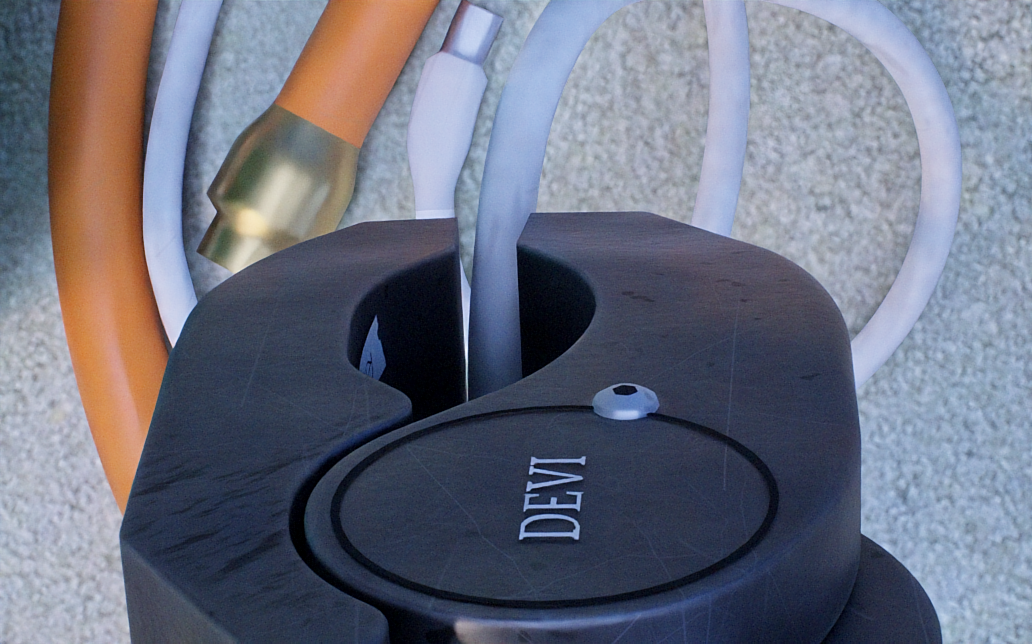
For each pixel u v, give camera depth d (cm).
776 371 25.5
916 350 50.7
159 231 48.8
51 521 50.7
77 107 48.9
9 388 50.7
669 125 50.7
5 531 50.7
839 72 50.7
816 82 50.7
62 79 49.1
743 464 23.7
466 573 22.1
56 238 49.3
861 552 24.9
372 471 23.9
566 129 50.7
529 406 25.0
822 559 22.9
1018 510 50.7
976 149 50.7
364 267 29.1
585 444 24.2
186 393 25.6
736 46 47.0
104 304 49.0
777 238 50.7
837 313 27.0
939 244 48.2
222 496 23.5
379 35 48.7
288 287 28.3
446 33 50.0
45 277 50.7
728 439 24.1
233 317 27.3
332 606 21.6
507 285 32.5
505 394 25.2
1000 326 50.7
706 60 50.7
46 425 50.7
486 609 21.5
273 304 27.7
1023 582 50.8
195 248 50.7
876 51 44.5
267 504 23.4
